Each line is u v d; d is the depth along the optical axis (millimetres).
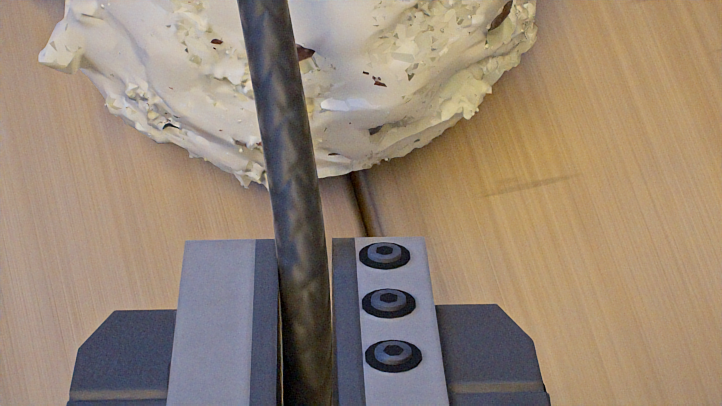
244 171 223
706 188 249
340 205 244
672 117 254
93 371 115
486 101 253
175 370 108
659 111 254
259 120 121
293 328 120
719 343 238
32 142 245
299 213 119
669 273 243
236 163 222
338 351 110
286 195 119
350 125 211
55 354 232
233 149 219
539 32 259
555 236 244
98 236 240
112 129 247
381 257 120
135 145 246
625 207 247
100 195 242
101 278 237
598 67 257
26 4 255
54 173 243
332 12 198
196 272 119
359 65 202
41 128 246
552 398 233
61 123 247
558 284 241
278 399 114
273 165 120
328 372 122
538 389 114
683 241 245
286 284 120
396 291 116
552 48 257
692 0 263
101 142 246
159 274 238
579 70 256
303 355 121
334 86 205
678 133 252
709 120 254
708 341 238
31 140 245
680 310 240
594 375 235
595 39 259
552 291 240
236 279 118
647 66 257
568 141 251
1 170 243
